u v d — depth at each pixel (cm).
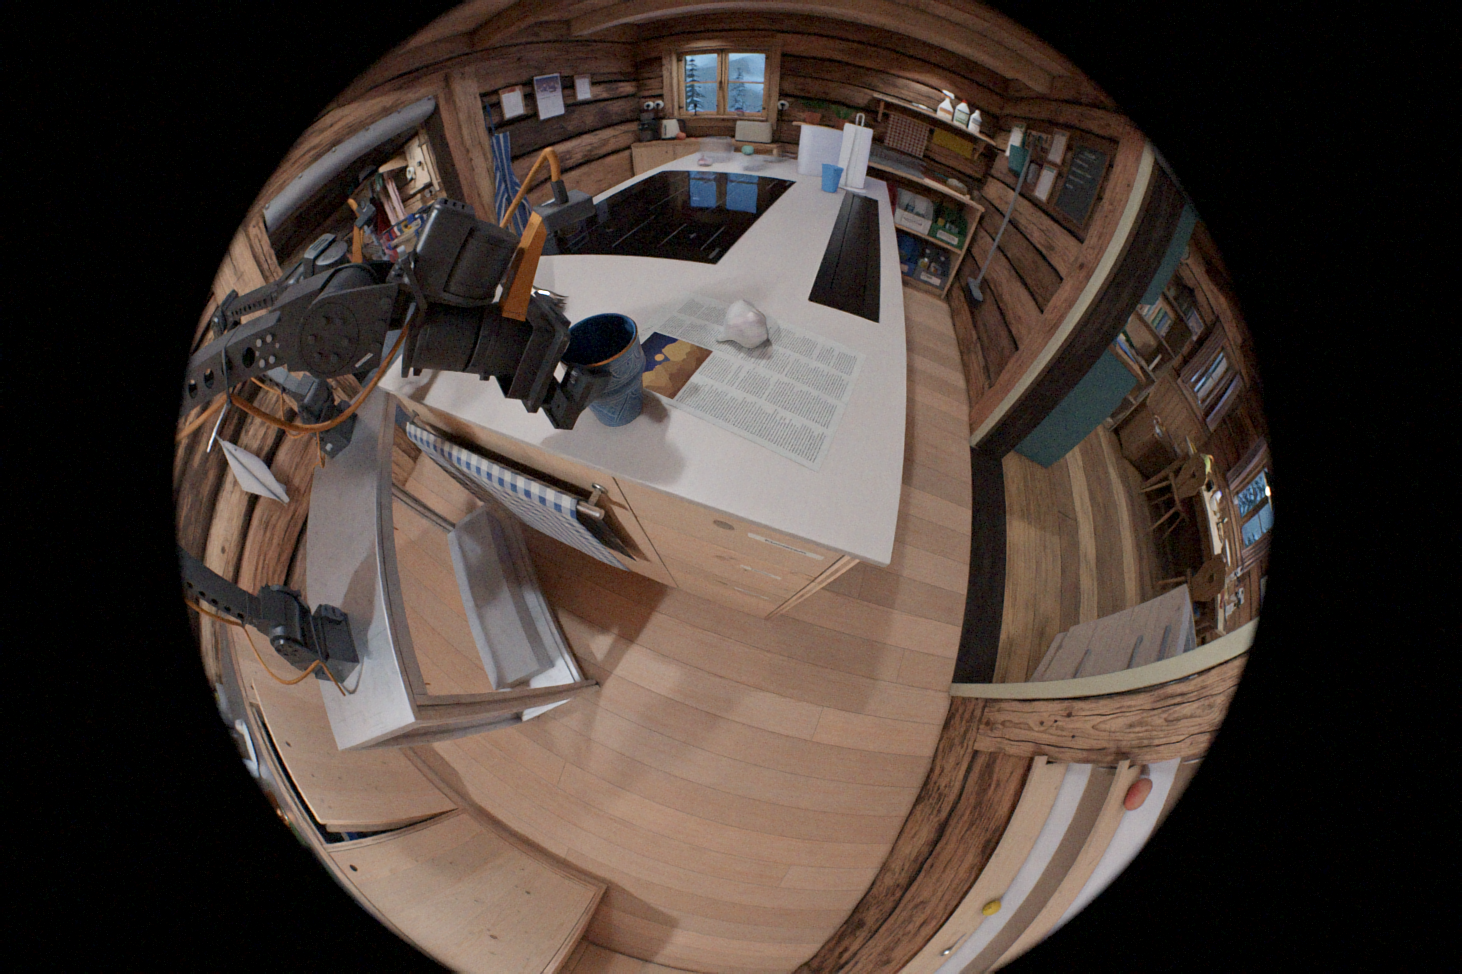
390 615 32.0
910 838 65.1
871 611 114.6
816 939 44.6
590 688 92.9
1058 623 105.3
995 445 139.1
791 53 93.2
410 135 72.6
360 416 47.7
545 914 30.8
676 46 95.9
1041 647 101.5
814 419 37.5
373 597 31.7
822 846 73.5
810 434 36.6
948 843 48.3
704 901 60.9
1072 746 32.9
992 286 135.9
